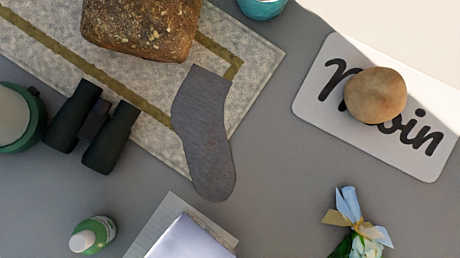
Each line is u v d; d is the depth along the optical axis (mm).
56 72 687
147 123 680
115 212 673
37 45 690
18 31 692
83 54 689
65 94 684
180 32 631
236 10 700
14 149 642
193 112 679
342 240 669
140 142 678
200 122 678
